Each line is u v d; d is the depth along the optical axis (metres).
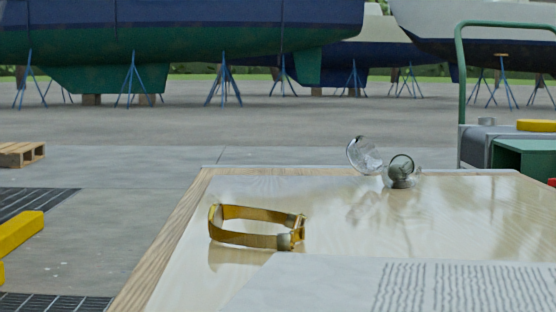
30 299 2.479
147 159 6.540
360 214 0.768
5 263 2.934
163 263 0.577
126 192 4.773
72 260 3.030
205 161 6.433
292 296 0.484
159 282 0.513
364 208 0.802
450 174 1.091
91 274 2.829
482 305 0.457
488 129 2.289
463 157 2.391
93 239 3.426
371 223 0.723
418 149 7.554
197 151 7.209
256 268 0.555
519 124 2.285
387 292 0.492
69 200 4.442
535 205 0.815
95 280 2.748
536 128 2.234
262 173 1.090
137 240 3.430
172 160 6.484
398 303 0.466
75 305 2.448
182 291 0.493
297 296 0.484
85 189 4.865
